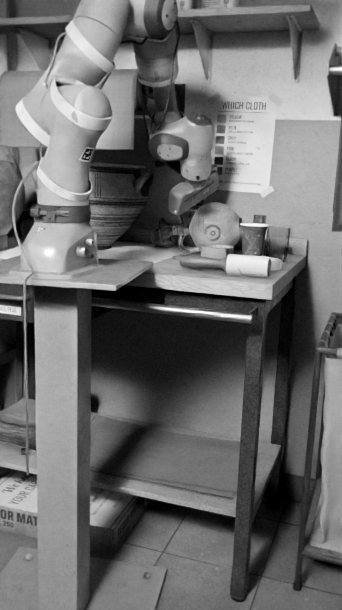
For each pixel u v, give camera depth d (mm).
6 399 2470
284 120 1909
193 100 1988
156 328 2192
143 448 1953
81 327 1368
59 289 1328
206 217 1803
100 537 1809
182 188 1779
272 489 2086
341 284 1950
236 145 1970
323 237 1940
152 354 2217
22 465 1835
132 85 1713
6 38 2159
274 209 1973
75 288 1321
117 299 1581
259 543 1896
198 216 1821
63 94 1212
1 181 1683
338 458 1620
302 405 2071
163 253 1856
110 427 2094
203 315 1402
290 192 1946
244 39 1900
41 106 1256
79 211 1298
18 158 2238
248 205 1997
